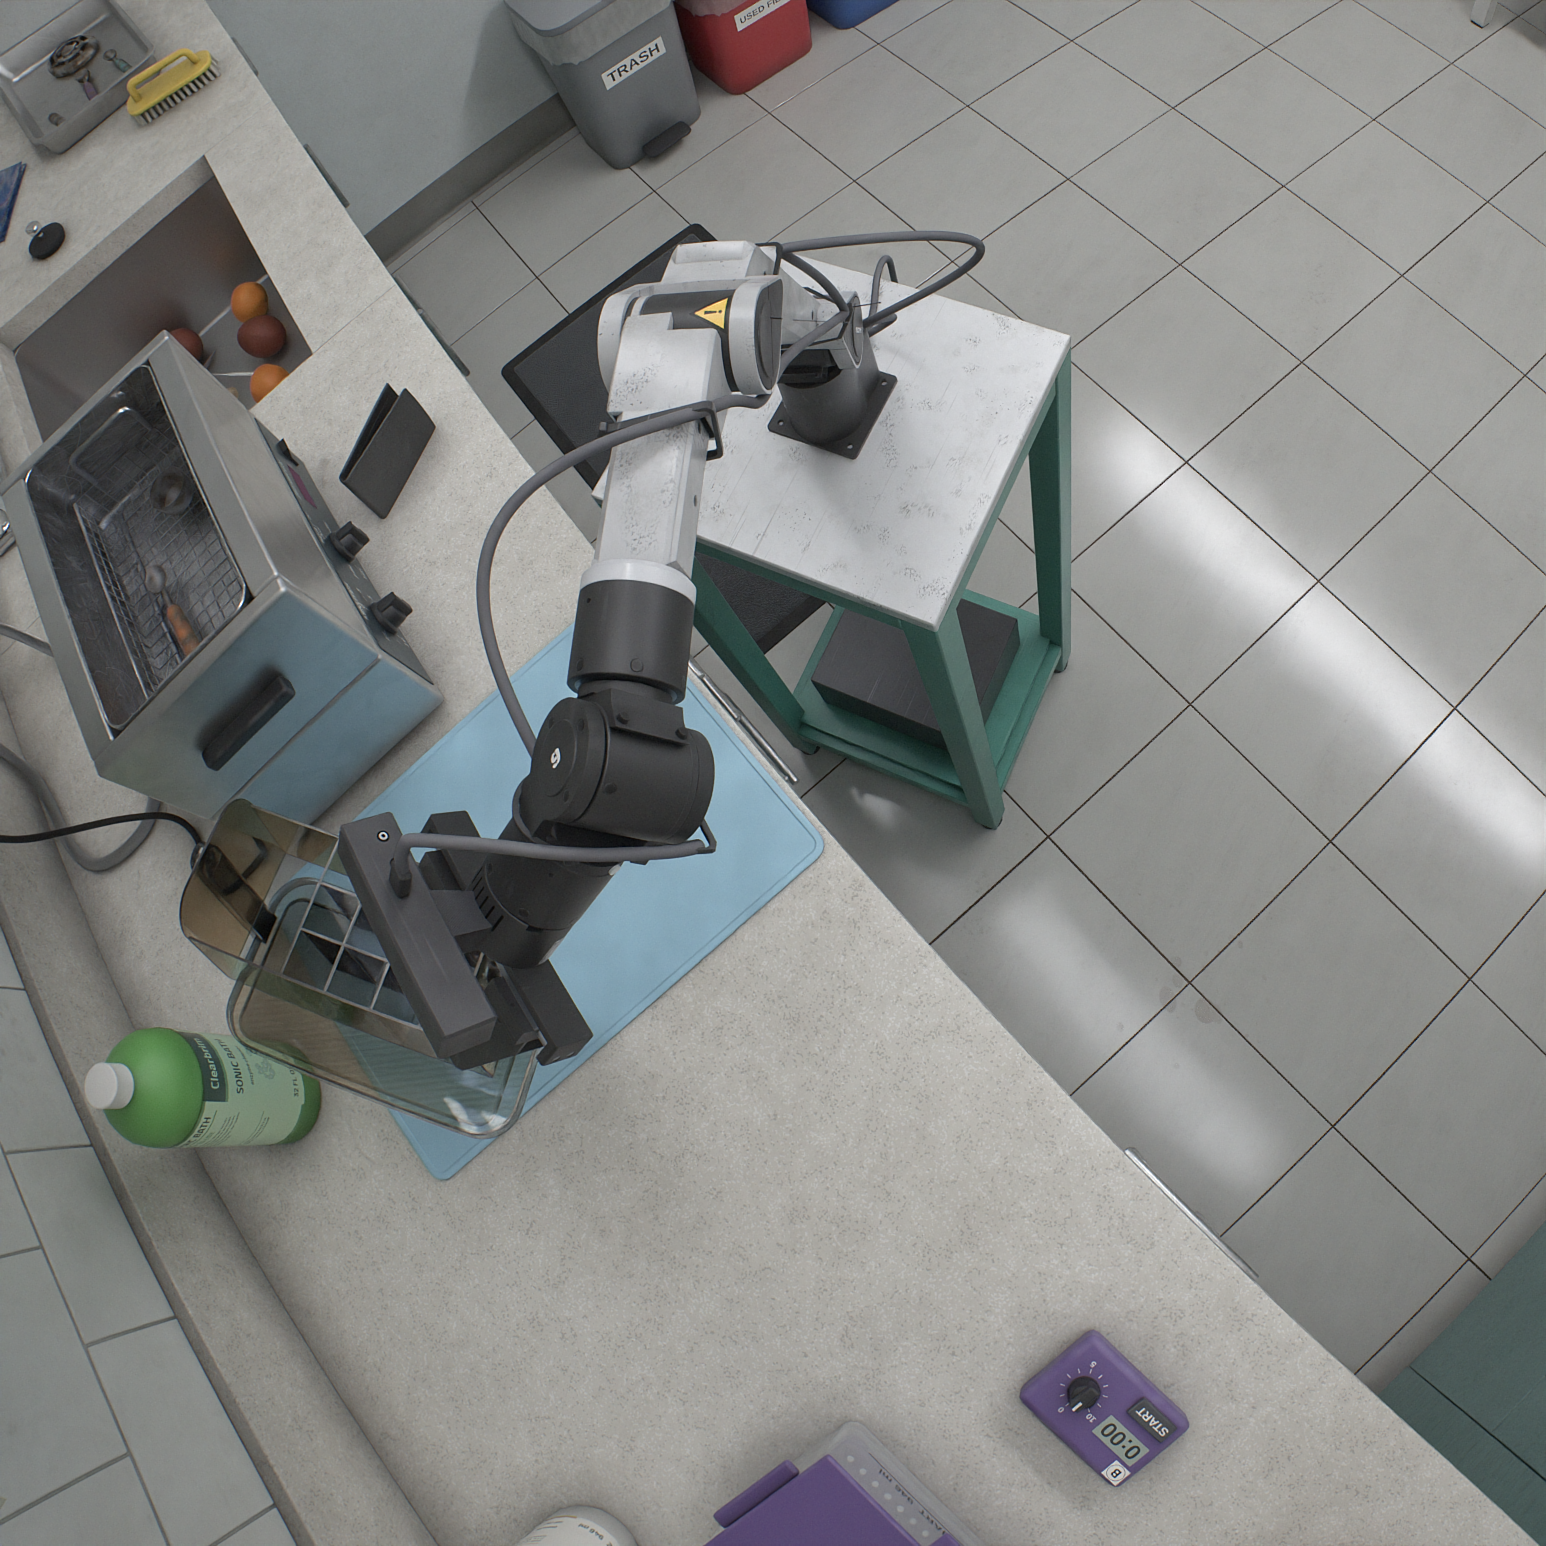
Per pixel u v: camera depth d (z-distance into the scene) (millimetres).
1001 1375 698
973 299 2112
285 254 1101
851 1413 689
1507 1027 1601
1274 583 1881
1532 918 1660
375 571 945
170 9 1330
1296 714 1798
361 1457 651
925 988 804
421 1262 727
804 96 2340
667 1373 699
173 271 1268
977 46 2377
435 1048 474
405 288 1396
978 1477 669
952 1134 765
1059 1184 749
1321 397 2009
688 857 841
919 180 2229
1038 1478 667
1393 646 1833
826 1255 734
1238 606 1868
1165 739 1791
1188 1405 685
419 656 913
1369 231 2148
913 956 812
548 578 934
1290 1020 1625
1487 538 1897
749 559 979
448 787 867
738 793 859
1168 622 1862
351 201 2057
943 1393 694
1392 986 1635
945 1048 787
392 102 1964
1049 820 1751
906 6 2442
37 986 710
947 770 1633
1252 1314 708
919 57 2371
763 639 1872
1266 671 1826
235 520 685
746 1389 696
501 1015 538
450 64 2004
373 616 838
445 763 874
